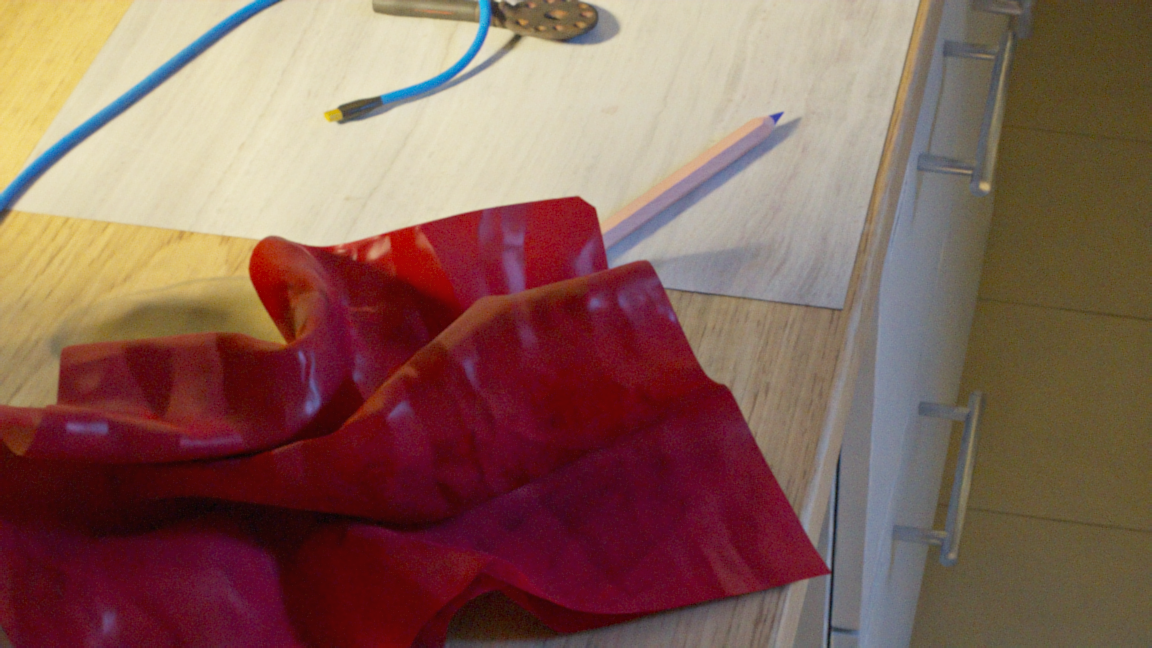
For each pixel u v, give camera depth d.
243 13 1.307
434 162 1.214
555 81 1.263
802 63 1.272
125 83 1.268
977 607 2.342
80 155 1.223
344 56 1.282
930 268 1.869
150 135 1.234
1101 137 2.891
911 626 2.152
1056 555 2.390
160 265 1.159
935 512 2.437
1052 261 2.723
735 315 1.126
